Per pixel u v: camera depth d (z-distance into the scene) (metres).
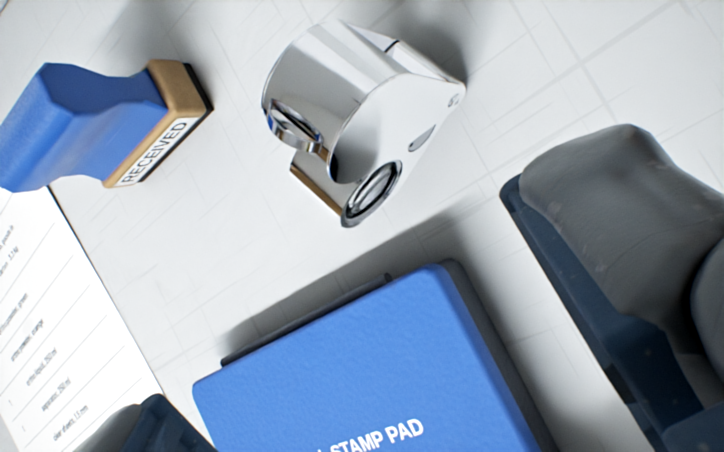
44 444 0.316
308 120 0.127
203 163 0.218
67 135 0.178
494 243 0.164
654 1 0.134
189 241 0.229
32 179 0.191
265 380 0.193
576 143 0.052
